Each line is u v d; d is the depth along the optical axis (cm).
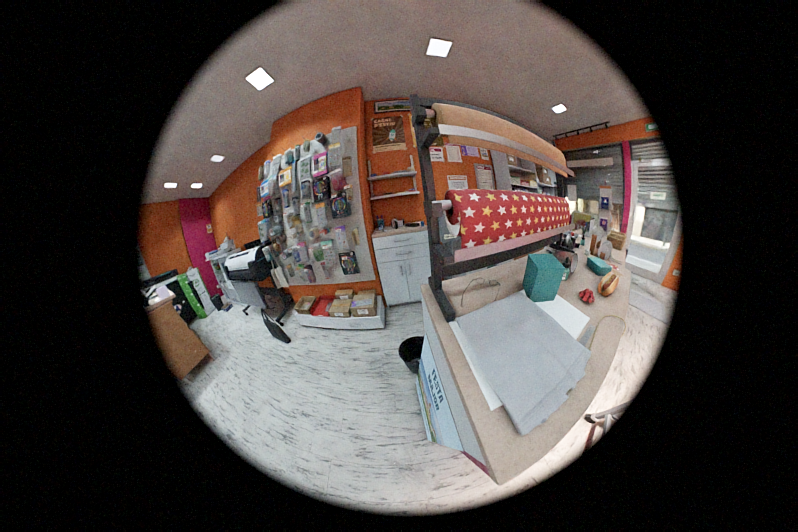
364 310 126.1
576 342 8.5
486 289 41.0
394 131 156.2
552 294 24.0
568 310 17.6
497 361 15.9
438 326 30.9
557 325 14.8
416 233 148.4
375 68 67.7
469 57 46.3
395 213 185.3
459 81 92.8
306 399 37.5
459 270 41.7
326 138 105.9
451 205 33.4
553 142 33.2
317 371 69.1
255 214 147.3
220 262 96.4
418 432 27.6
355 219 139.5
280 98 52.7
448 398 20.1
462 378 15.7
